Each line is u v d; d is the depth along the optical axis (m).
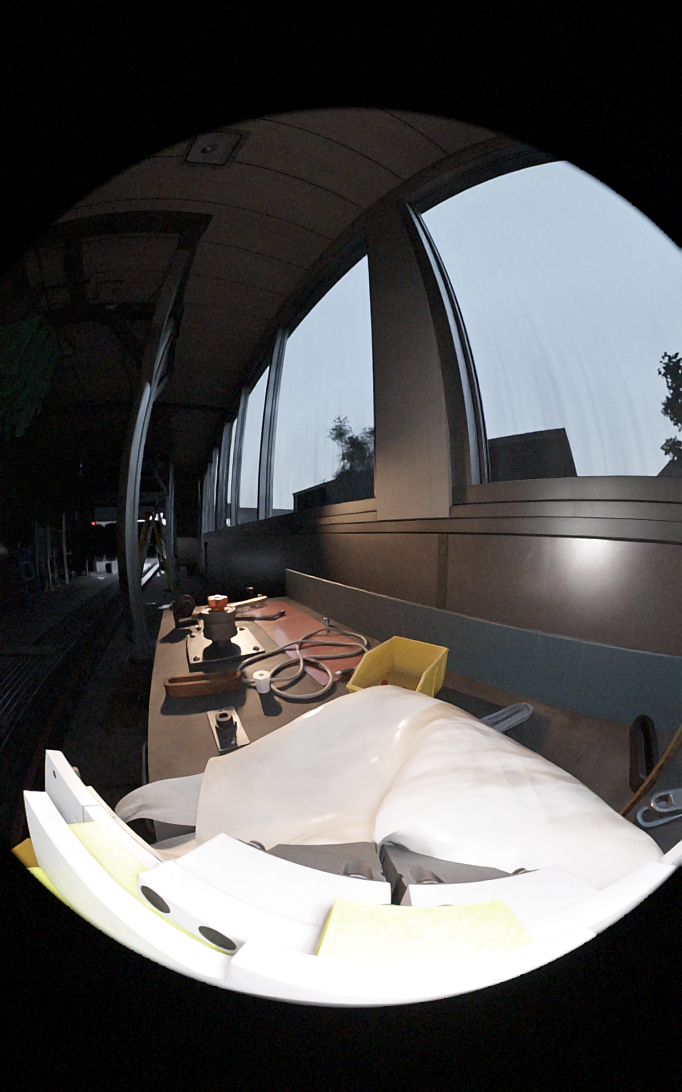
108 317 0.751
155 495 8.014
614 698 0.194
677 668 0.117
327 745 0.178
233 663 0.461
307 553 1.216
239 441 2.795
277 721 0.303
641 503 0.242
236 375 2.891
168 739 0.218
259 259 1.035
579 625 0.355
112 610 2.938
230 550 2.893
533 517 0.433
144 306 0.920
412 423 0.659
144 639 1.373
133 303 0.838
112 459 4.108
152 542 6.019
